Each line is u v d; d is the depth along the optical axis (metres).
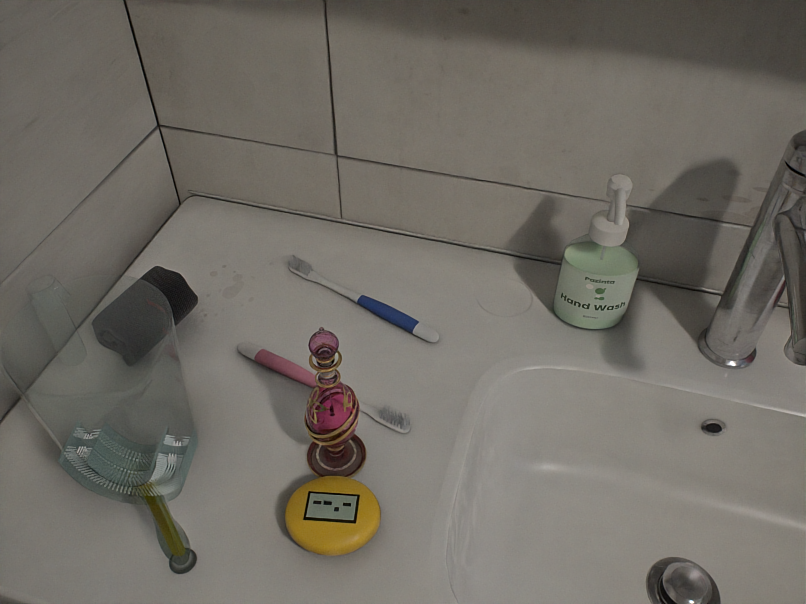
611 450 0.747
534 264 0.791
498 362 0.694
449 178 0.759
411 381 0.677
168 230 0.830
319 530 0.542
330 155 0.785
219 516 0.580
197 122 0.804
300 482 0.602
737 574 0.691
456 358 0.697
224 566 0.551
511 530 0.714
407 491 0.597
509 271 0.783
